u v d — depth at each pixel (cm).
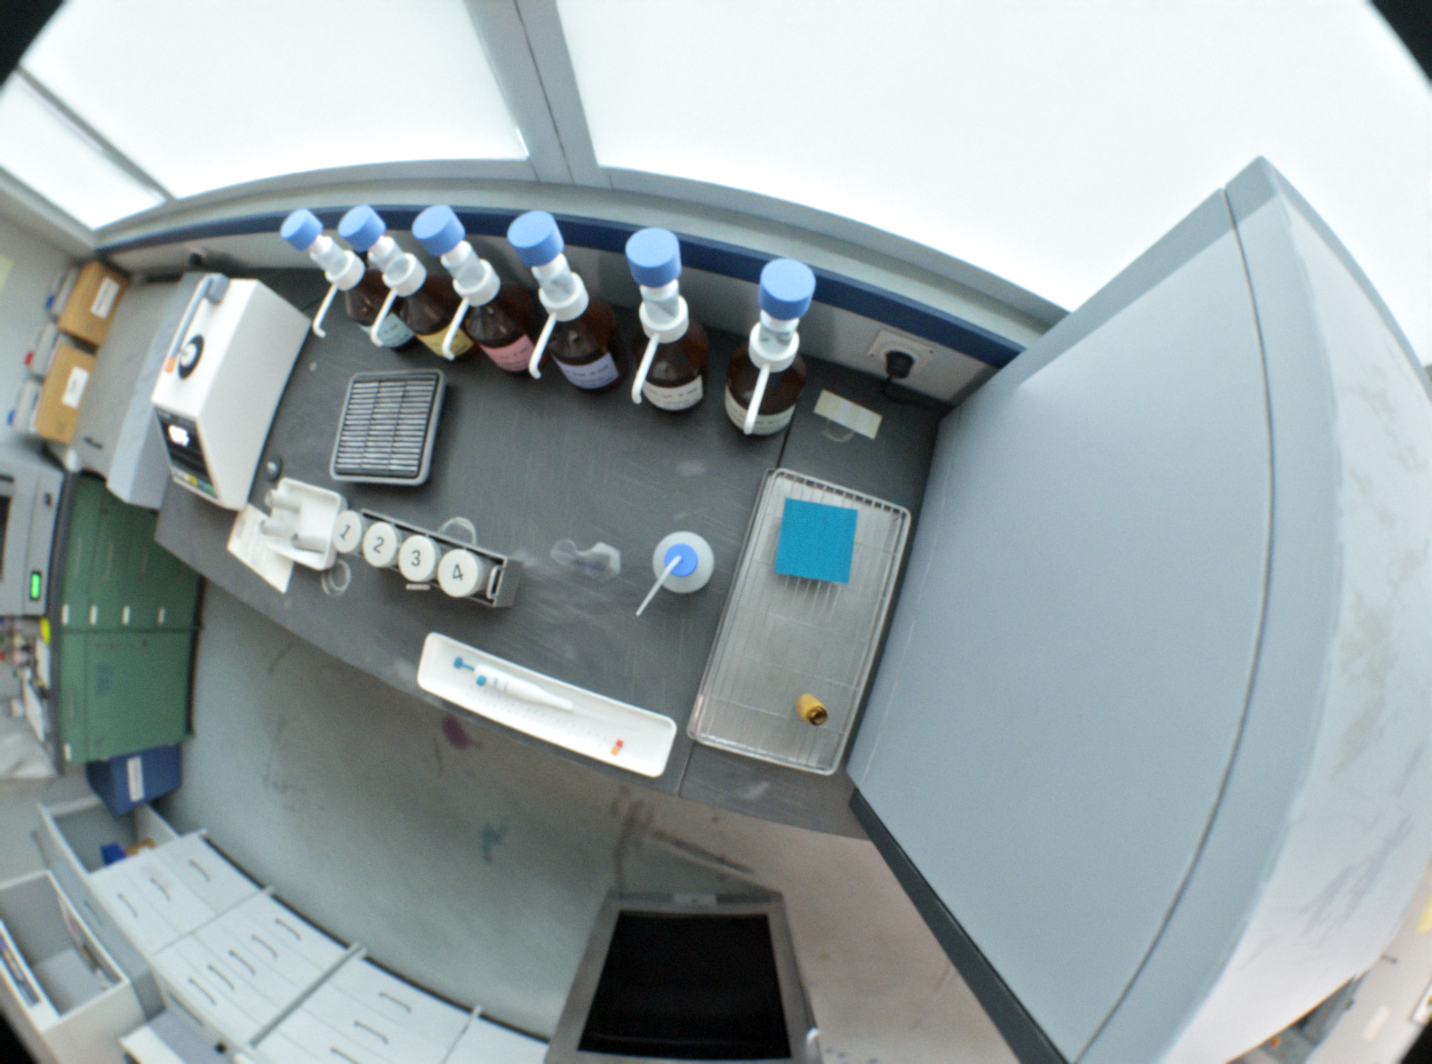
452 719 162.6
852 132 38.6
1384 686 10.7
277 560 76.8
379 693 163.0
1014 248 45.6
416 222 44.6
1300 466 14.4
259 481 78.1
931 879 38.4
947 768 44.2
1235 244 18.1
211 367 59.6
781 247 57.3
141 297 77.7
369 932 153.7
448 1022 133.0
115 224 59.0
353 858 156.9
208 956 90.5
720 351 79.9
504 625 76.3
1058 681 32.5
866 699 75.7
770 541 77.2
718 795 74.4
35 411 65.8
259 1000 89.6
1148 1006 12.3
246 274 87.5
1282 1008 9.0
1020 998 21.0
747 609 76.4
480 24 30.5
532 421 78.9
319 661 163.6
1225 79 13.6
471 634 76.2
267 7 19.1
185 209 60.4
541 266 47.9
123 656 113.4
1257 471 17.5
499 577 71.6
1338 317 12.3
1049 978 19.9
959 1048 149.6
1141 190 29.3
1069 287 47.1
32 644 73.2
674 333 57.6
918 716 54.9
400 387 76.0
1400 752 10.3
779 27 28.4
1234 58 11.4
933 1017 152.0
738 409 68.9
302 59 29.5
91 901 62.8
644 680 75.8
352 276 58.8
